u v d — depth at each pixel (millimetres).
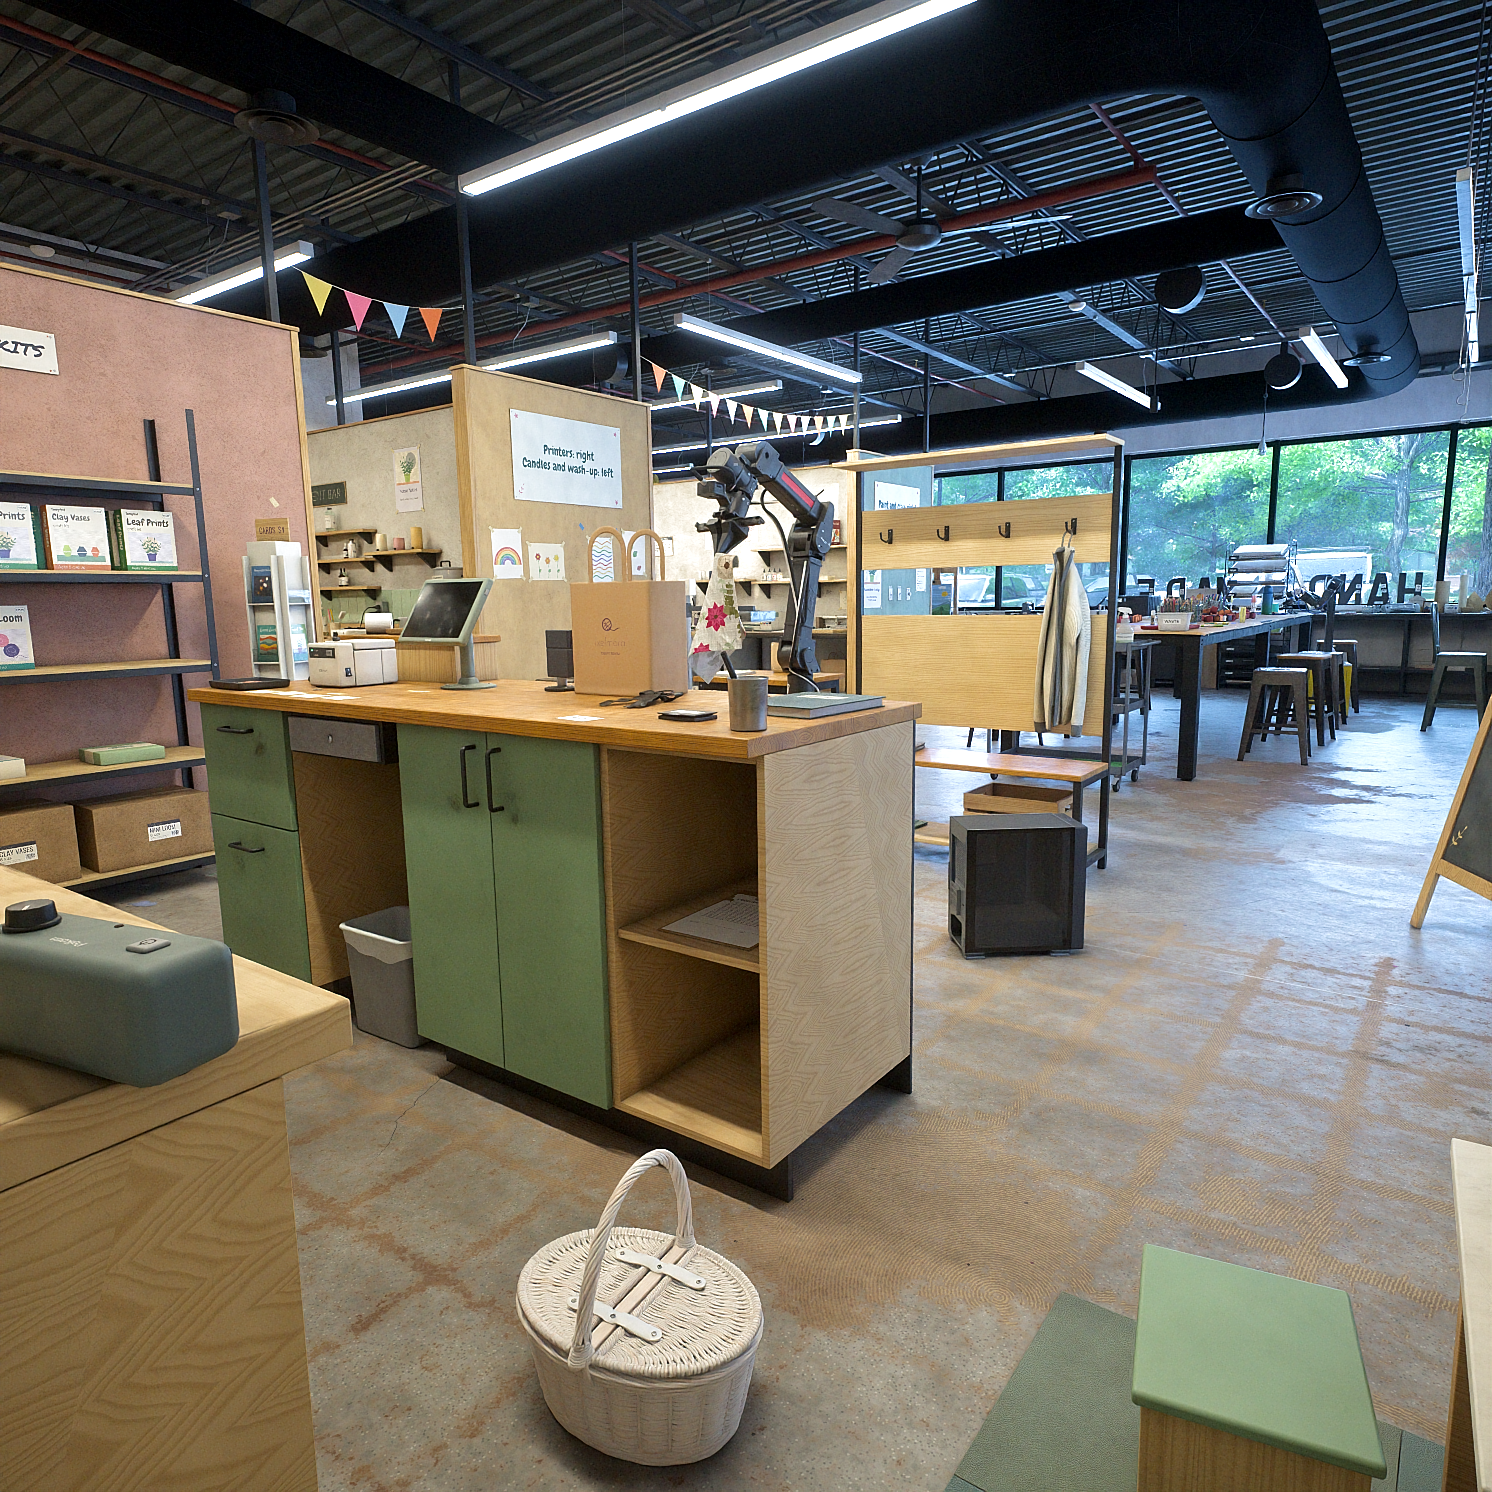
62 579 3628
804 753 1839
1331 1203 1897
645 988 2114
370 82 4143
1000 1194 1937
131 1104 559
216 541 4401
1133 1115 2220
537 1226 1862
